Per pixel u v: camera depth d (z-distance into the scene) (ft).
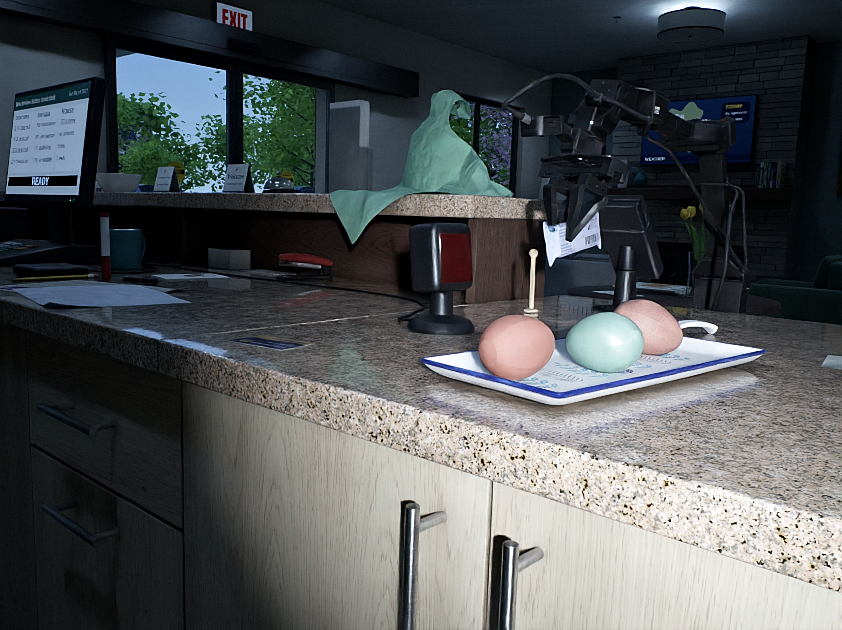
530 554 1.761
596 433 1.735
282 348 2.651
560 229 3.317
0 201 8.747
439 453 1.861
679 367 2.450
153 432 3.039
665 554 1.582
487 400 2.014
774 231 22.346
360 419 2.047
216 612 2.827
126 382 3.161
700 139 3.891
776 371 2.551
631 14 19.832
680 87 23.872
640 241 3.981
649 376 2.102
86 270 5.007
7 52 14.165
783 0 18.170
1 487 4.308
